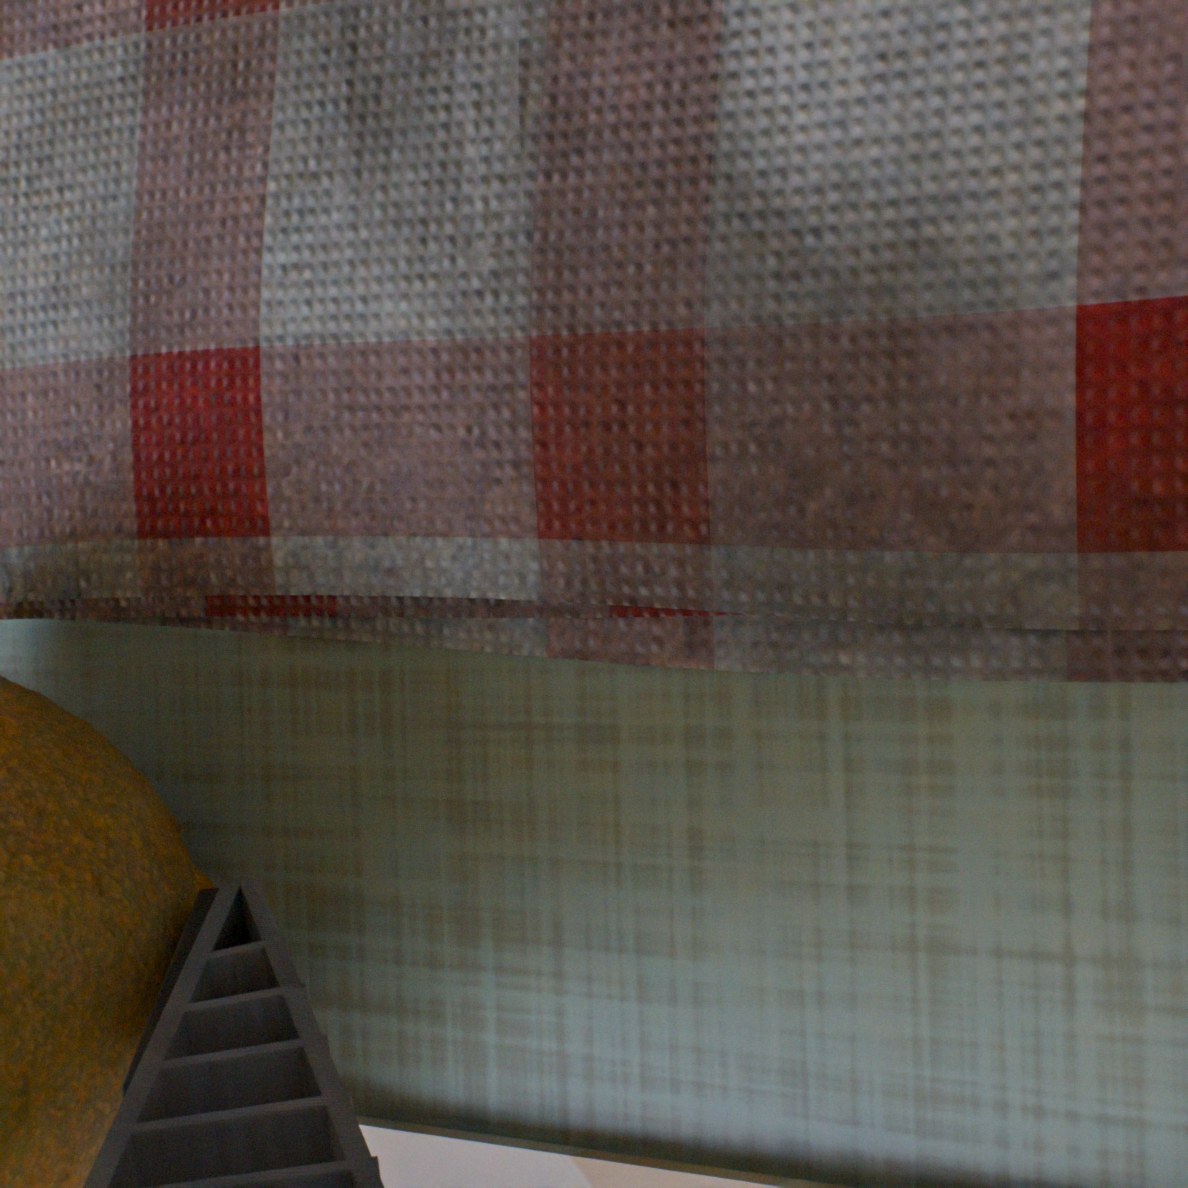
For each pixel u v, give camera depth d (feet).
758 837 0.621
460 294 0.640
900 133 0.565
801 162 0.580
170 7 0.713
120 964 0.645
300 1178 0.519
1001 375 0.547
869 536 0.568
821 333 0.575
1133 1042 0.561
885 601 0.566
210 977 0.634
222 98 0.699
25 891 0.633
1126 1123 0.563
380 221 0.659
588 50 0.620
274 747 0.722
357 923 0.704
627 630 0.638
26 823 0.649
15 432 0.749
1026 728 0.575
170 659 0.747
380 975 0.699
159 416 0.708
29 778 0.659
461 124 0.644
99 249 0.727
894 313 0.563
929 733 0.591
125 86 0.724
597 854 0.652
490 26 0.640
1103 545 0.533
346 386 0.664
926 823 0.592
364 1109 0.704
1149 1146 0.559
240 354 0.688
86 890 0.645
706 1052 0.632
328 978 0.711
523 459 0.629
